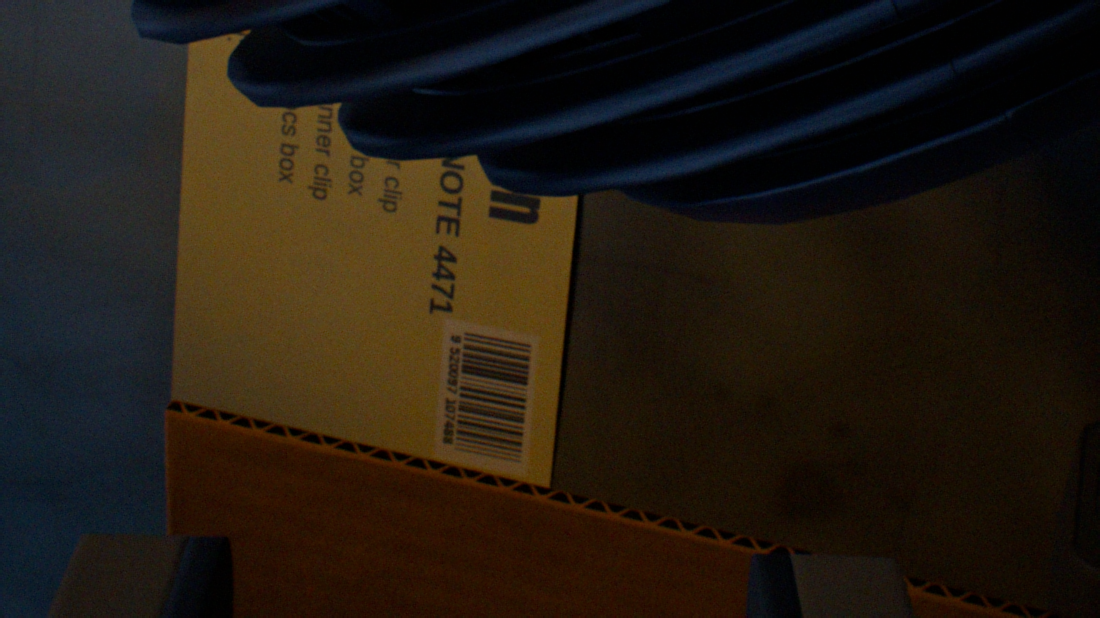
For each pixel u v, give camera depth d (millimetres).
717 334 641
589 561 475
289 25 314
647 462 656
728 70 270
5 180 678
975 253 618
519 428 661
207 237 666
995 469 633
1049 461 629
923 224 619
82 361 688
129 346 683
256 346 672
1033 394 625
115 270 678
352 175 651
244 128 655
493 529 477
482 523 477
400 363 663
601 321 648
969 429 632
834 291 630
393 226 652
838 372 636
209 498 493
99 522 701
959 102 307
